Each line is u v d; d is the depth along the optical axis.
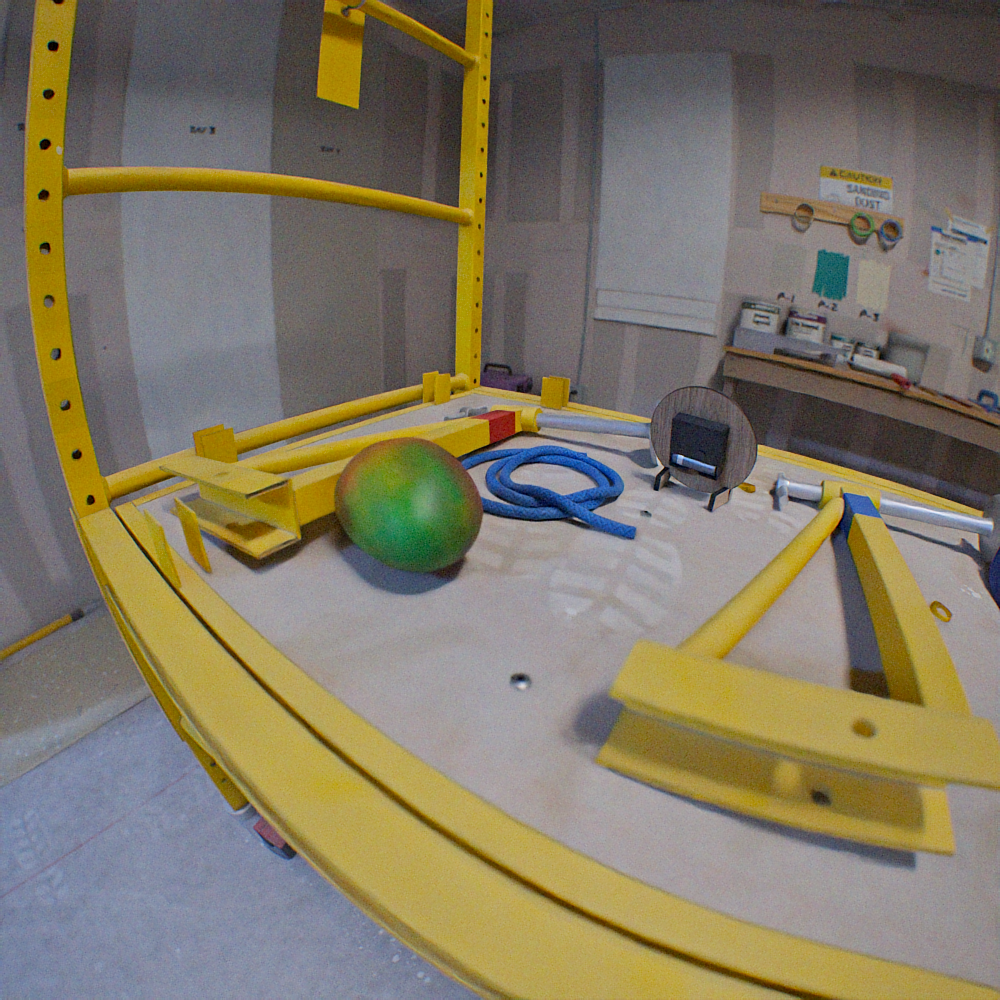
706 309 1.860
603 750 0.181
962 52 0.677
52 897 0.416
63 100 0.201
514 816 0.156
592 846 0.143
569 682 0.226
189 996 0.364
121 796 0.685
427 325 2.410
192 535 0.287
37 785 0.619
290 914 0.560
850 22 0.900
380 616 0.270
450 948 0.105
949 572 0.303
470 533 0.281
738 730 0.135
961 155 0.895
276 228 1.495
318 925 0.551
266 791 0.154
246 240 1.411
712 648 0.201
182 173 0.339
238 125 1.186
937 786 0.114
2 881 0.389
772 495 0.460
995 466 1.228
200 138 1.098
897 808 0.115
